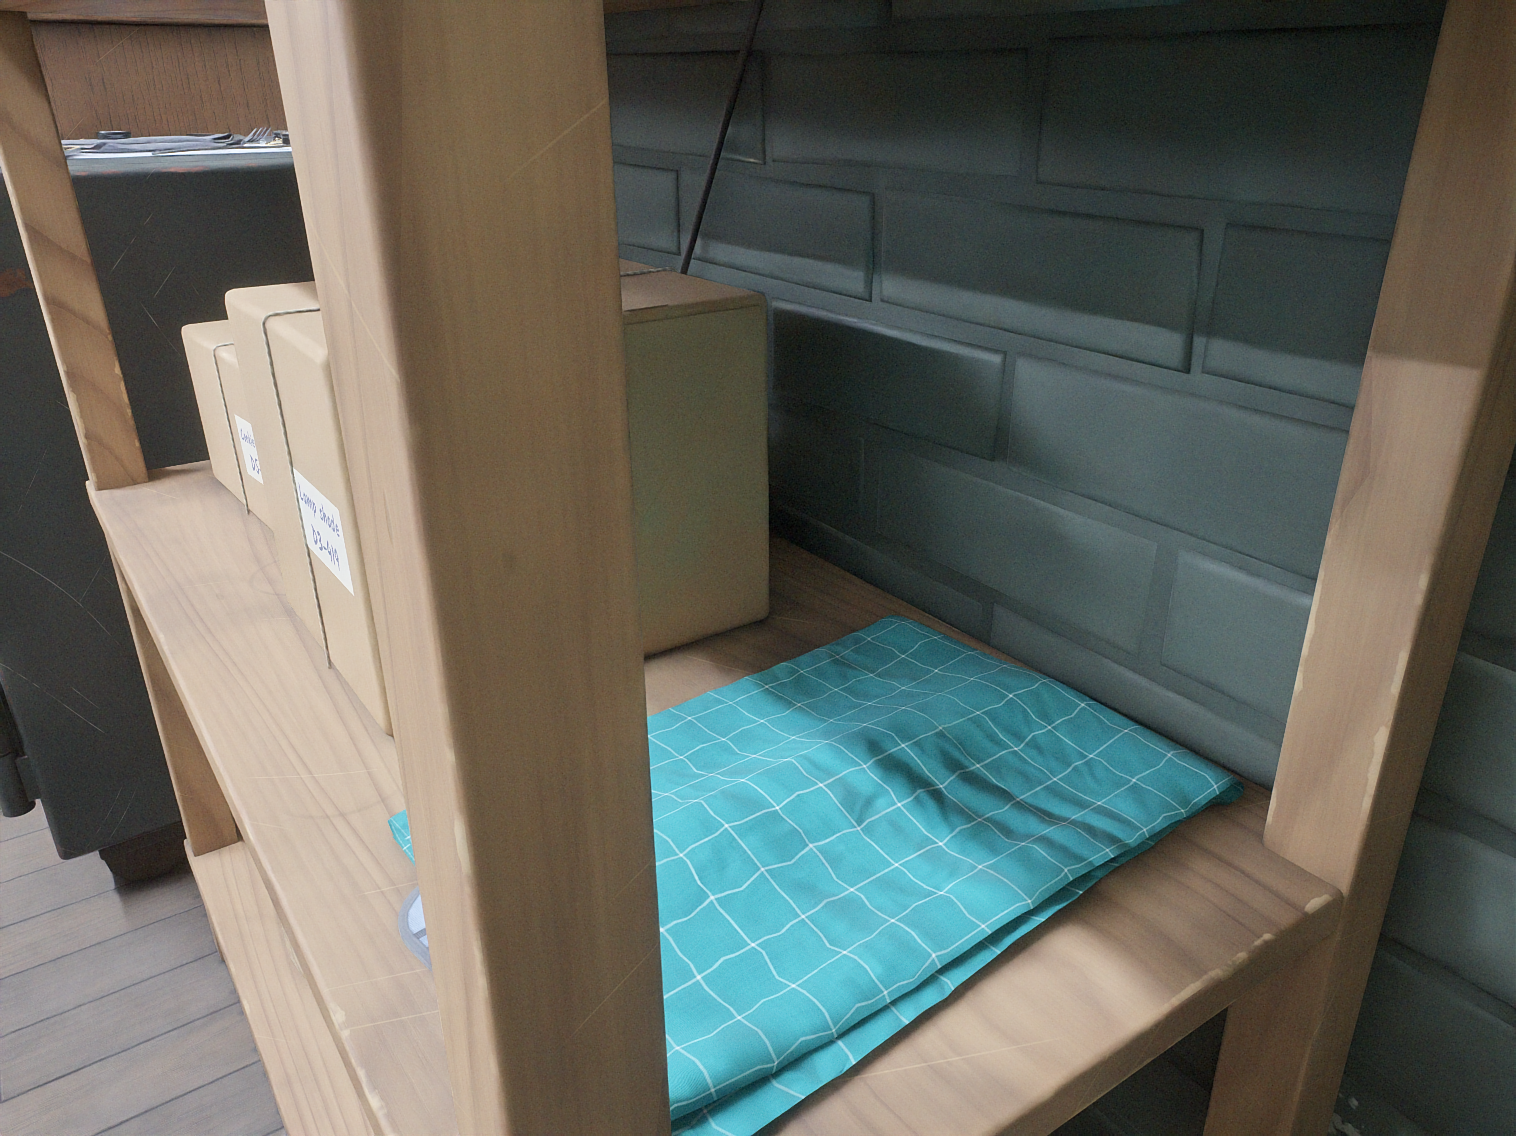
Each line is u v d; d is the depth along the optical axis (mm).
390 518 190
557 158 171
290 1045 870
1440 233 373
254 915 1004
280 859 490
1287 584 503
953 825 488
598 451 192
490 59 161
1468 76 357
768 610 690
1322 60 437
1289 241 462
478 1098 247
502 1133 236
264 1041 874
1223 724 547
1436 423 388
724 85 753
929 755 519
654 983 244
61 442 1033
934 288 635
